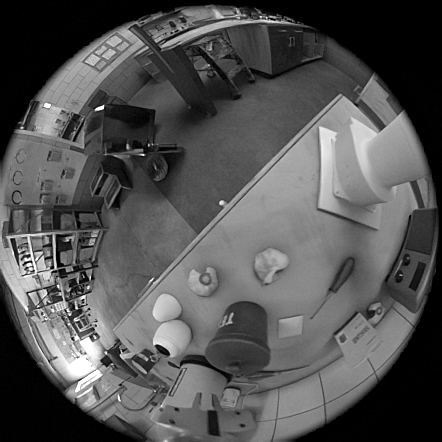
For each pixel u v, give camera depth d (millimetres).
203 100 899
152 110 1057
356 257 170
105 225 1744
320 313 195
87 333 2413
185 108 1234
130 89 1402
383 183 78
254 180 229
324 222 194
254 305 227
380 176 77
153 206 1394
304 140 192
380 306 107
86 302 2399
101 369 1613
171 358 328
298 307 212
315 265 202
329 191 180
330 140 165
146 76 1333
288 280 218
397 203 108
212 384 195
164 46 284
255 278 237
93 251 1745
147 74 1297
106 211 1722
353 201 158
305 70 664
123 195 1562
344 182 153
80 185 1180
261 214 229
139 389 503
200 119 1185
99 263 1905
